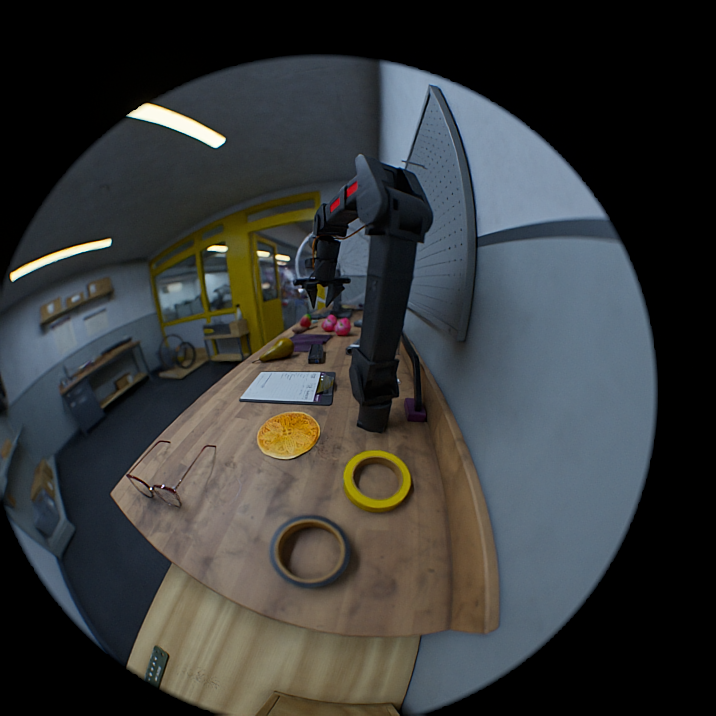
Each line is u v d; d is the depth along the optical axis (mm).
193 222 1730
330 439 340
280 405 435
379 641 101
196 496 231
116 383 2028
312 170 1084
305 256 6980
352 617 101
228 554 163
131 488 212
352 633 83
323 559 167
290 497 244
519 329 115
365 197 142
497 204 76
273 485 261
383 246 175
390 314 234
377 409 317
